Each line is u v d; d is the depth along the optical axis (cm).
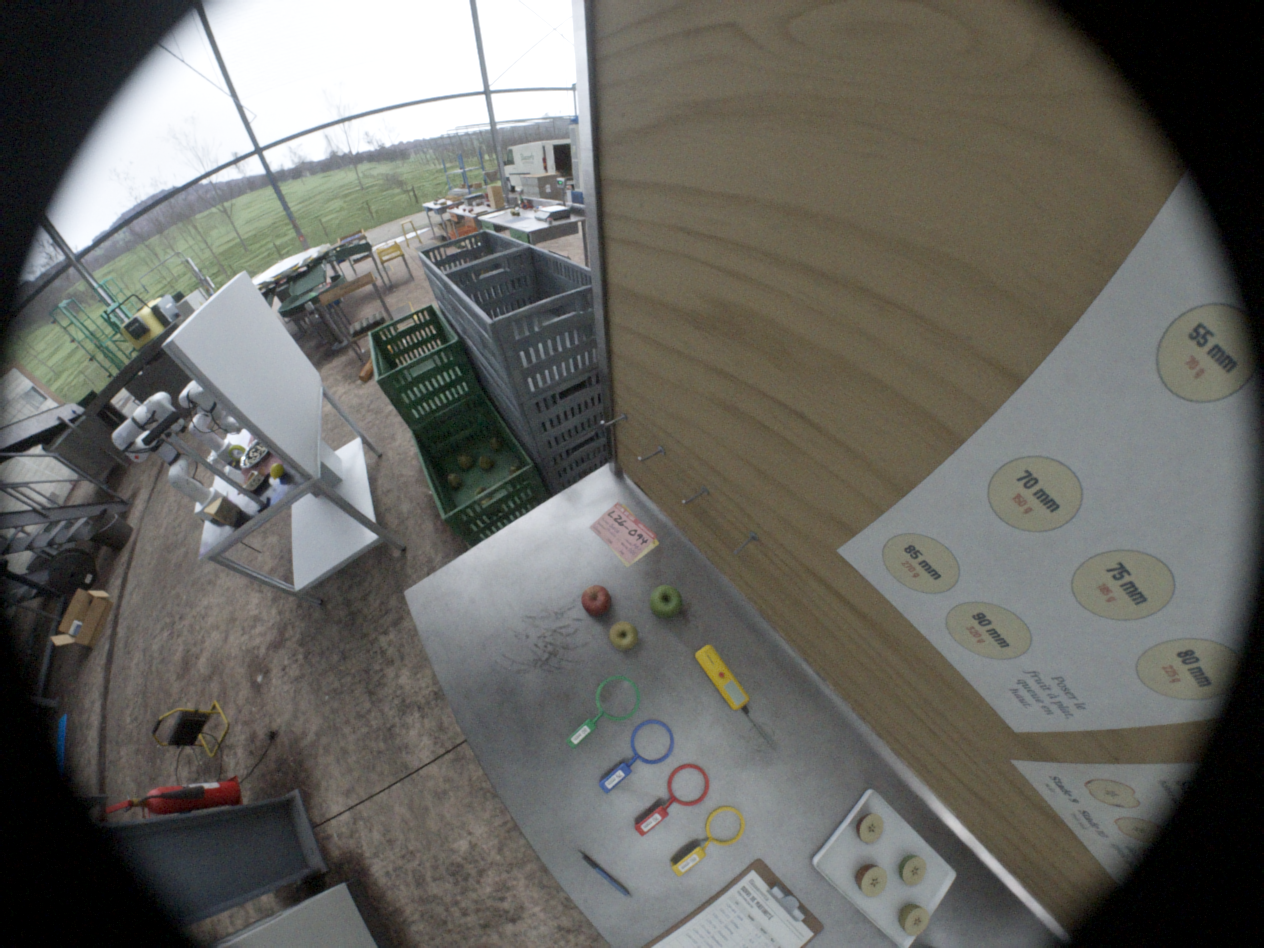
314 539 146.4
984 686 23.1
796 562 44.6
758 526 48.4
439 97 536.2
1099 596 11.5
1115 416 8.7
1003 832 22.8
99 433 174.7
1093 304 7.8
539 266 114.0
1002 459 16.3
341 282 277.3
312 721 107.6
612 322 51.1
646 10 14.6
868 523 30.4
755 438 39.1
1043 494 14.2
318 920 40.4
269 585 113.1
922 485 23.1
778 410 33.7
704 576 73.6
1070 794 13.2
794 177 18.2
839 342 23.7
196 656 111.3
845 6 7.6
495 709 56.0
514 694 58.1
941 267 14.3
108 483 198.5
